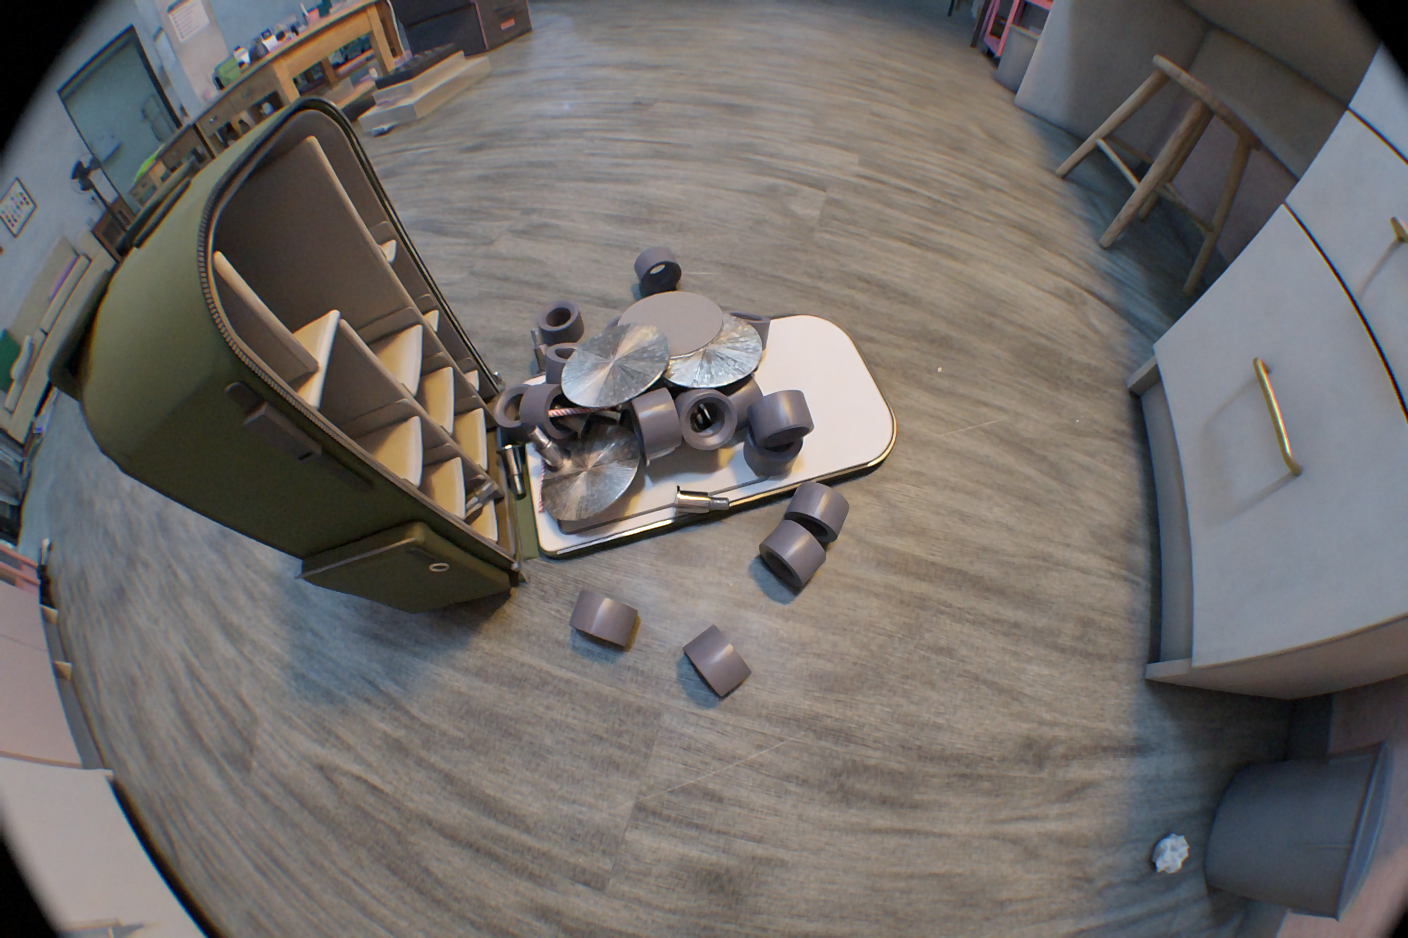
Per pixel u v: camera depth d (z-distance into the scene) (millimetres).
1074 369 512
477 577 320
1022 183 715
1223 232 588
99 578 314
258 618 352
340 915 233
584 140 686
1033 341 524
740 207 594
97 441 69
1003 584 401
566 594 389
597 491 372
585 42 1029
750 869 304
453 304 517
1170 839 260
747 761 342
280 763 293
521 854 298
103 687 238
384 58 810
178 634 322
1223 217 447
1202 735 321
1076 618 387
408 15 843
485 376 418
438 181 653
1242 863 176
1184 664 303
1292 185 288
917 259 568
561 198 604
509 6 986
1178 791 298
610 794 326
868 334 507
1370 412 95
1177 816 284
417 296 296
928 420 466
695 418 399
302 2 1346
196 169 873
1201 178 621
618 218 580
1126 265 644
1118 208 758
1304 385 177
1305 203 122
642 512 400
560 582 393
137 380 72
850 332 507
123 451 81
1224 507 286
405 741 327
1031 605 393
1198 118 321
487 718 344
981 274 568
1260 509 234
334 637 356
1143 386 487
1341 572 122
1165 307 609
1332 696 218
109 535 352
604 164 645
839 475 421
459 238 573
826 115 754
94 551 331
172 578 350
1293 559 182
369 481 193
